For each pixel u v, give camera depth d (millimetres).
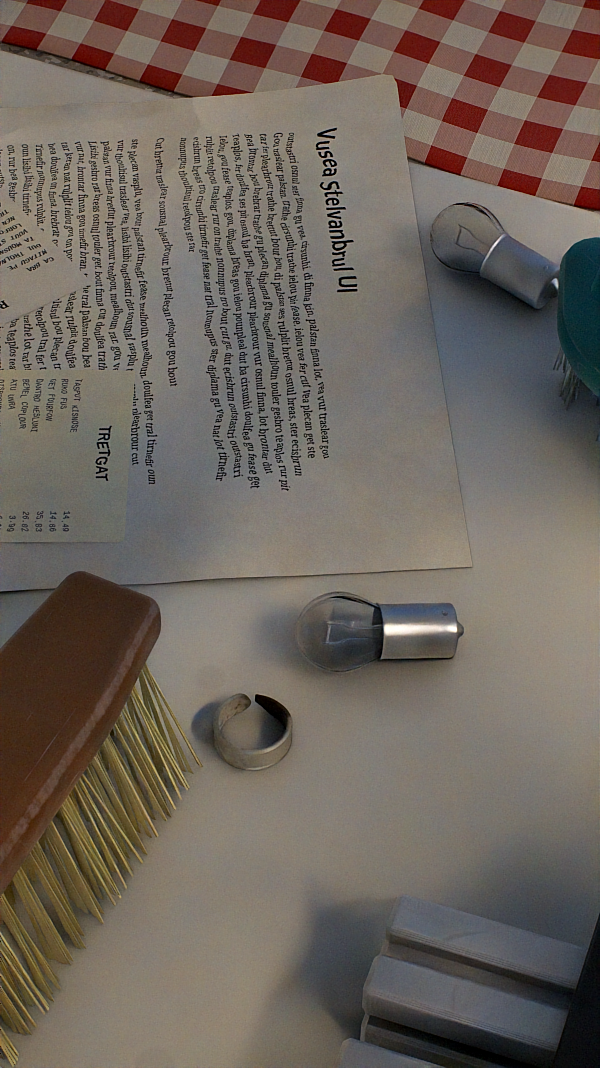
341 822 665
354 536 731
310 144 845
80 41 974
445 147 935
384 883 653
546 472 749
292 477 745
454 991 597
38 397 764
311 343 783
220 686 695
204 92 955
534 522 736
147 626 635
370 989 598
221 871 655
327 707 690
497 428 761
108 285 798
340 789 672
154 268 803
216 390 768
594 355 729
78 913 646
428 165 931
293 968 636
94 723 615
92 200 824
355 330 787
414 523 734
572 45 977
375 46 975
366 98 853
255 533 730
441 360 779
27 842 596
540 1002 597
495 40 979
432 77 963
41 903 620
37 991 622
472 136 940
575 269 753
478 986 598
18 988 631
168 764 664
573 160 931
